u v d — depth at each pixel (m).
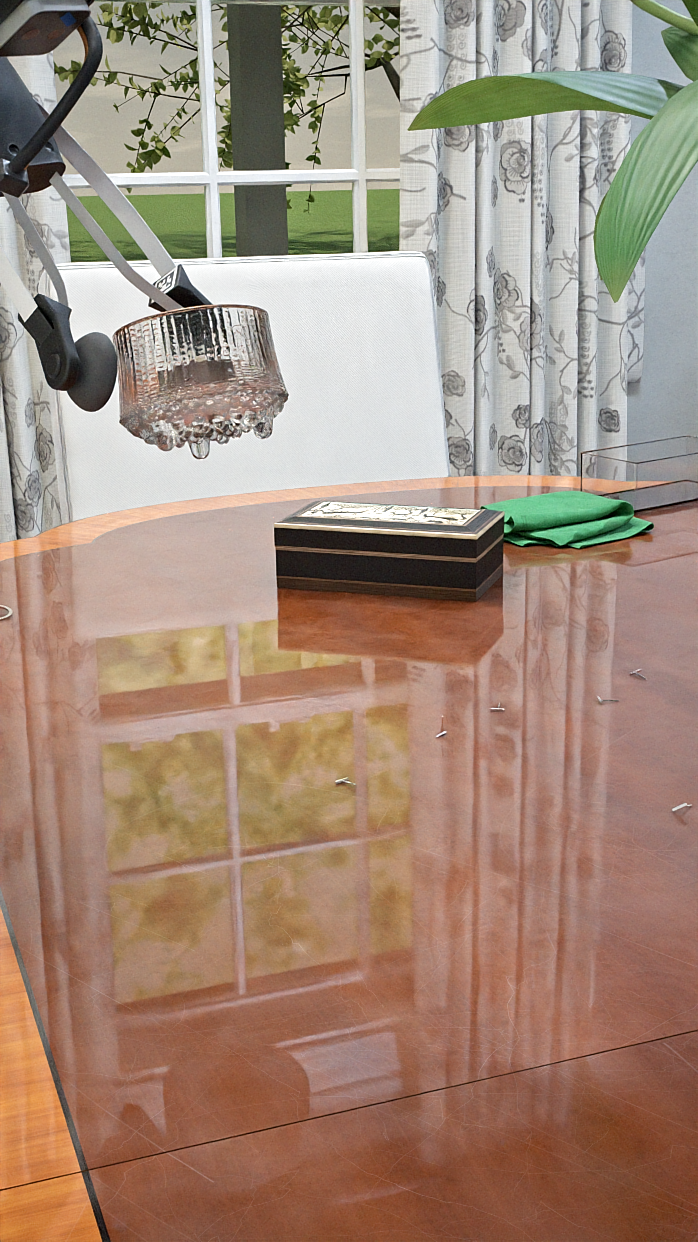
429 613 1.142
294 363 1.796
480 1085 0.553
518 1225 0.479
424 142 2.398
